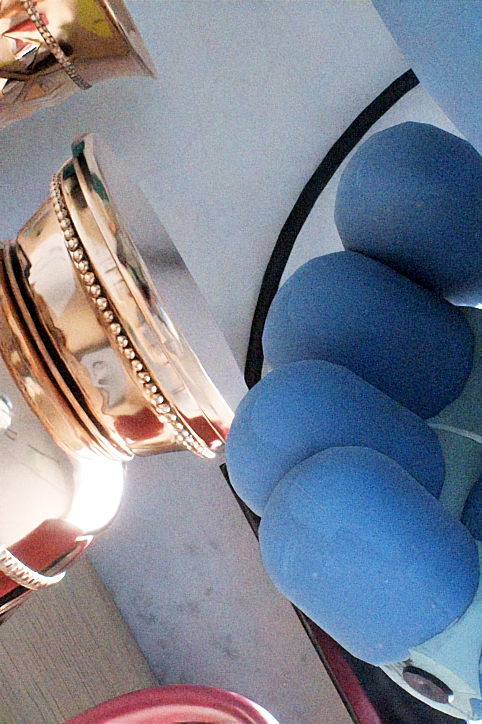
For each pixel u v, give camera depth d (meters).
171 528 0.608
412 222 0.145
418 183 0.144
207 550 0.608
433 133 0.148
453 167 0.145
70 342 0.237
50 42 0.463
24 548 0.240
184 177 0.594
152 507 0.607
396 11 0.056
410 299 0.145
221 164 0.593
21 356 0.236
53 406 0.238
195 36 0.588
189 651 0.613
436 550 0.120
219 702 0.314
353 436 0.132
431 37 0.054
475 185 0.146
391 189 0.145
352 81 0.588
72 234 0.236
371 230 0.146
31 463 0.234
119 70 0.482
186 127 0.592
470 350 0.147
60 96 0.490
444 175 0.145
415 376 0.144
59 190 0.244
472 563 0.122
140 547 0.609
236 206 0.594
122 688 0.552
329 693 0.612
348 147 0.577
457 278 0.149
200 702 0.316
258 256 0.596
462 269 0.148
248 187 0.593
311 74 0.588
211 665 0.613
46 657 0.489
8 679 0.447
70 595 0.550
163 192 0.595
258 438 0.133
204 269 0.597
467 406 0.146
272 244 0.595
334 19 0.586
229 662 0.613
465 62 0.053
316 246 0.595
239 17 0.587
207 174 0.593
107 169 0.245
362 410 0.134
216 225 0.595
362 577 0.118
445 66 0.055
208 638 0.612
